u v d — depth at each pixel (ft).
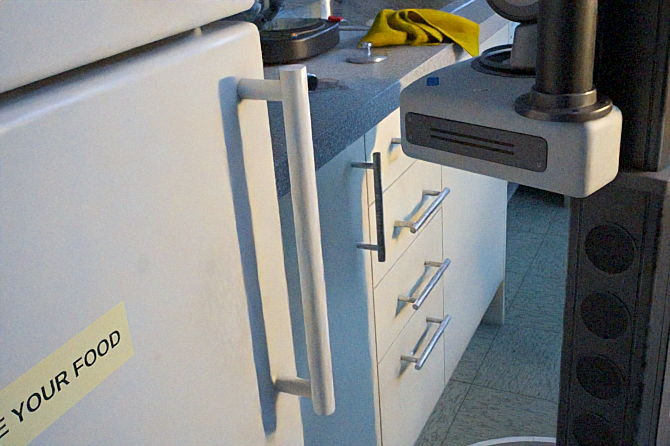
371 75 3.765
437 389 5.359
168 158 1.876
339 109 3.258
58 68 1.535
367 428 4.187
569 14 2.225
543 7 2.268
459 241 5.426
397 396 4.586
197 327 2.075
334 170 3.422
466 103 2.578
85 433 1.722
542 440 4.525
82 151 1.612
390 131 3.980
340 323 3.683
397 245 4.278
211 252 2.094
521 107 2.378
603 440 2.926
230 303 2.213
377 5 6.096
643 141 2.456
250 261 2.287
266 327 2.424
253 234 2.285
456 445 5.689
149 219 1.838
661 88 2.358
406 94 2.748
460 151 2.640
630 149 2.497
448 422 5.930
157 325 1.915
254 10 3.533
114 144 1.698
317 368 2.392
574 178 2.366
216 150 2.058
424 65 3.942
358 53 4.124
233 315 2.236
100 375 1.742
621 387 2.785
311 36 4.118
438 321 4.885
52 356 1.601
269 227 2.366
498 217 6.435
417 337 4.805
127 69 1.731
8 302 1.482
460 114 2.592
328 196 3.397
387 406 4.443
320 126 3.055
